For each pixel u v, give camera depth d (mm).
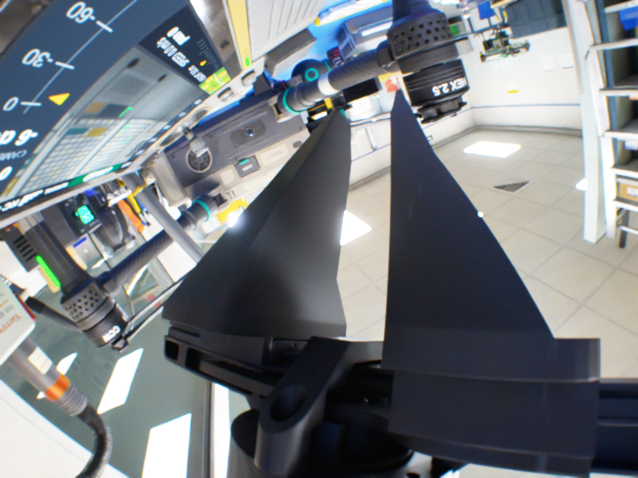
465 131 6924
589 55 1029
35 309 302
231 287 64
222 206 415
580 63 1268
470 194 4198
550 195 3246
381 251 3893
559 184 3343
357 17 335
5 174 57
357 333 2796
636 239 2003
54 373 265
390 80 3536
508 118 5795
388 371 61
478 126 6729
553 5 1287
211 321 59
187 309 65
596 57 1003
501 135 5884
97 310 241
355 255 4081
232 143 409
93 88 62
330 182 92
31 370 241
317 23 277
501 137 5772
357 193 6241
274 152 419
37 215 210
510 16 1601
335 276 98
